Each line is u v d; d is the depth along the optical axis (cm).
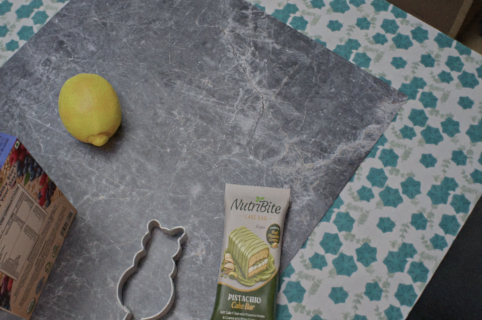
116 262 67.7
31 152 73.8
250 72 77.7
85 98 68.5
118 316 65.1
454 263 155.4
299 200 70.2
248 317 62.5
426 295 152.1
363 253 67.5
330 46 79.3
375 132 73.6
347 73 77.2
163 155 73.1
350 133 73.6
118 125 71.9
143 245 67.0
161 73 78.0
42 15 82.9
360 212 69.6
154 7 82.6
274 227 66.1
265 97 76.1
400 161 72.1
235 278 64.1
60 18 82.3
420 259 67.0
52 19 82.3
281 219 66.7
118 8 82.7
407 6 181.3
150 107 75.9
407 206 69.7
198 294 65.9
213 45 79.6
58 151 73.7
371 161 72.2
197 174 71.9
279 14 81.7
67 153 73.6
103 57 79.3
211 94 76.5
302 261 67.3
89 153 73.5
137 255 66.2
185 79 77.5
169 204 70.4
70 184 71.8
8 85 78.0
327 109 75.1
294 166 72.0
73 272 67.3
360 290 65.8
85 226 69.6
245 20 81.2
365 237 68.3
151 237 68.8
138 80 77.7
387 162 72.1
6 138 52.1
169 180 71.7
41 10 83.3
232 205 67.6
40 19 82.6
